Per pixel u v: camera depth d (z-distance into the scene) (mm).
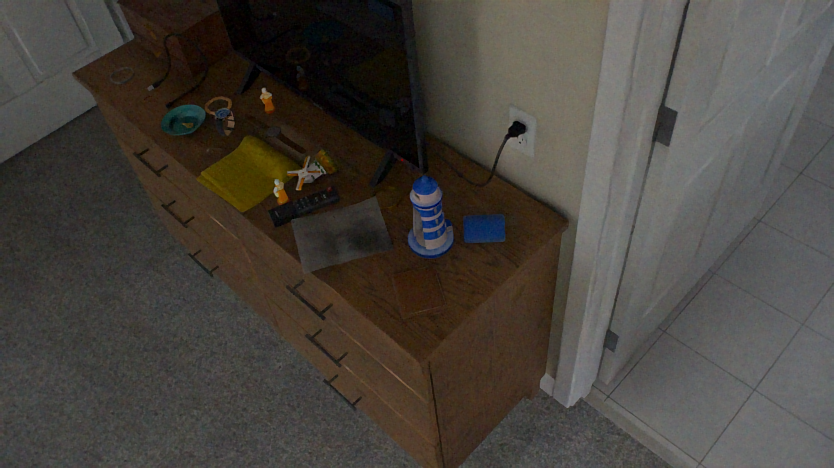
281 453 2104
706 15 1147
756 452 1988
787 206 2532
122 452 2148
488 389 1761
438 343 1354
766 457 1977
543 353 1949
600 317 1787
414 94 1402
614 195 1397
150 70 1990
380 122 1568
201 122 1797
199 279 2546
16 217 2823
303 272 1594
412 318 1387
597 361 2053
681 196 1643
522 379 1932
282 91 1881
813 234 2445
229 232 1883
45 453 2167
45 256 2679
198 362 2327
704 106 1392
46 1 2834
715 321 2262
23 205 2863
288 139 1753
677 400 2105
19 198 2891
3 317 2512
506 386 1858
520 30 1297
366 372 1734
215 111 1852
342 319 1598
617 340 1942
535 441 2062
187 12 1902
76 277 2600
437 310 1387
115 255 2652
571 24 1199
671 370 2168
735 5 1220
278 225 1574
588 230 1496
